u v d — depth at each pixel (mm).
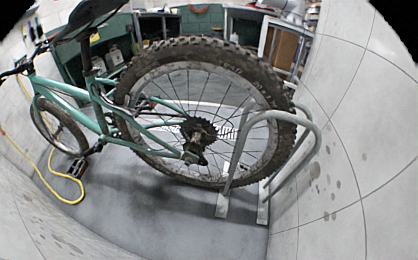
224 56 148
